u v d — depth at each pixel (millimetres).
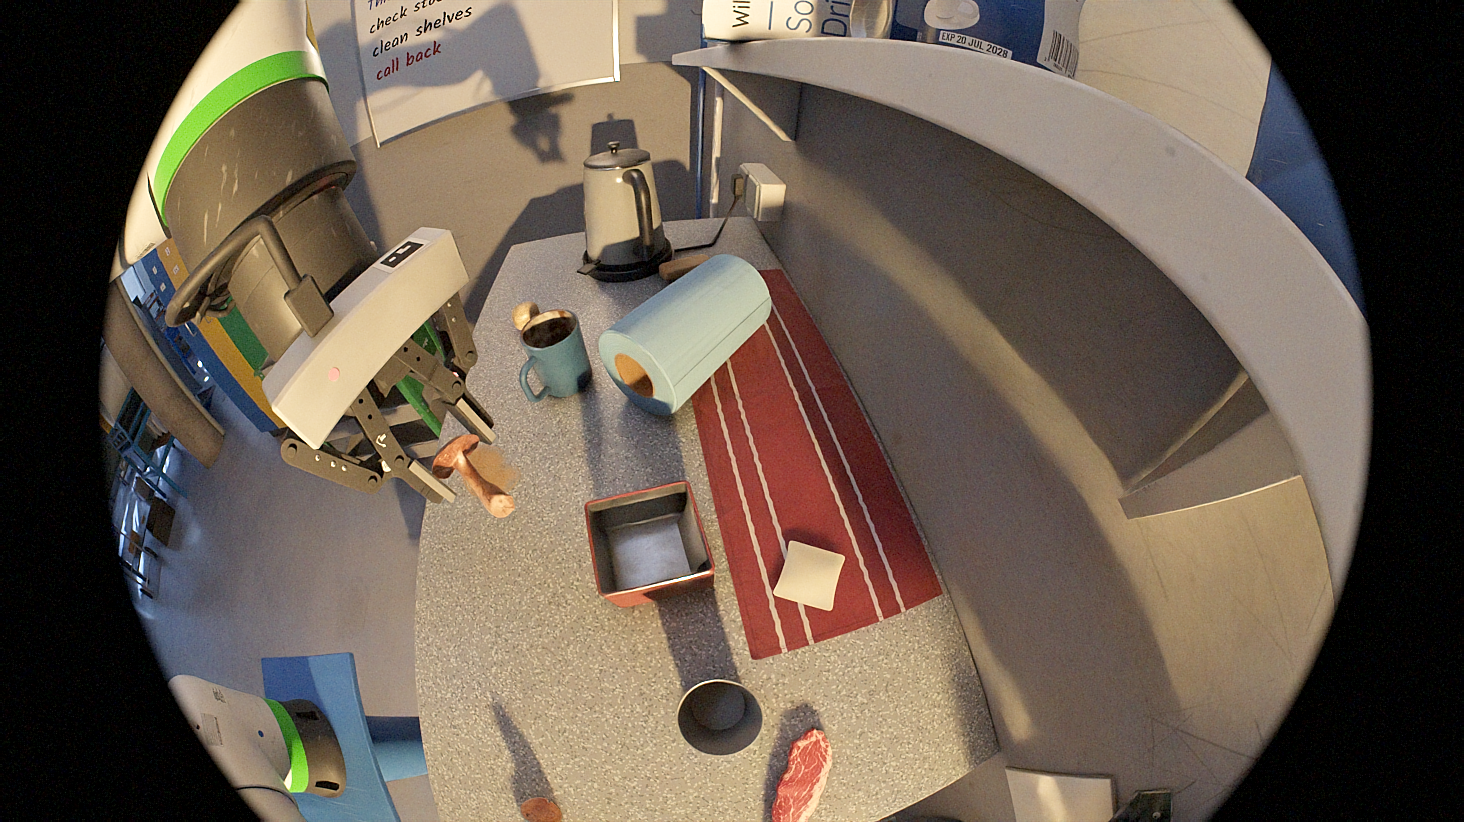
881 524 391
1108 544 159
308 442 66
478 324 571
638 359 394
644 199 508
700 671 287
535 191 1298
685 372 404
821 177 496
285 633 596
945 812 257
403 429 1327
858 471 434
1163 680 80
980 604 290
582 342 454
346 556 957
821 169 490
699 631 313
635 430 454
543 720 235
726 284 456
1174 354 111
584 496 393
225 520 727
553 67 912
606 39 885
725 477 420
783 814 187
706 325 423
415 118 830
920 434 385
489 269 1502
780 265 719
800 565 352
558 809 170
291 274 51
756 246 765
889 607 330
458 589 303
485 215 1296
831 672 289
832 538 379
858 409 495
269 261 57
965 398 309
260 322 63
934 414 358
